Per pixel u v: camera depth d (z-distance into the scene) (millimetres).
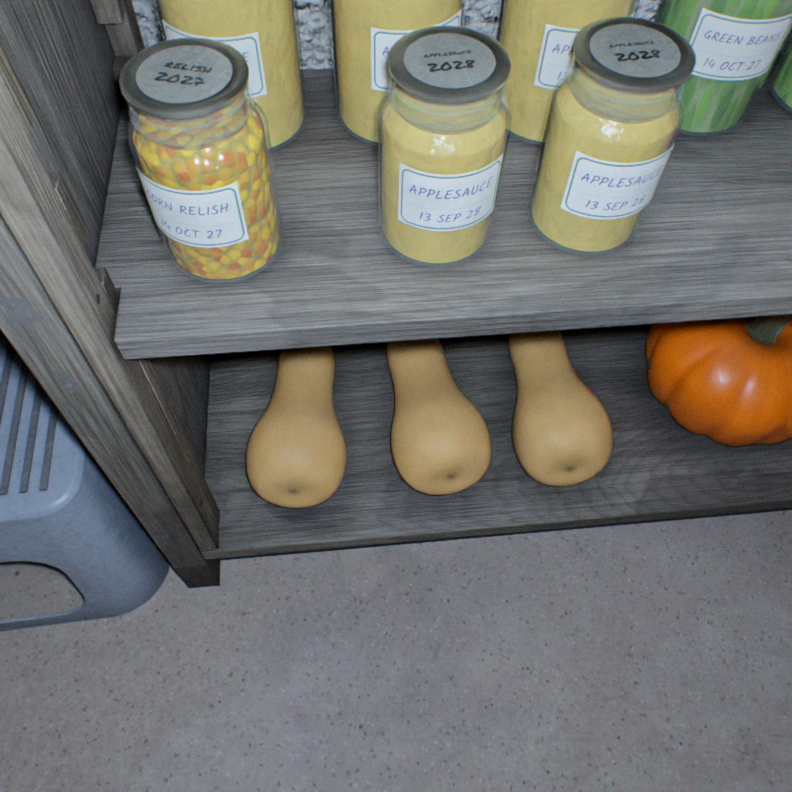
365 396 862
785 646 823
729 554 880
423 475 729
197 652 806
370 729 768
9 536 670
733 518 906
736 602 849
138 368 510
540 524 783
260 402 854
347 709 778
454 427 722
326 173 537
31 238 372
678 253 501
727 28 492
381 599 842
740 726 777
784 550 885
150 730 763
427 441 719
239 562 862
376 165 543
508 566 867
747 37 494
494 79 391
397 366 820
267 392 862
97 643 809
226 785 737
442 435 718
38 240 373
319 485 726
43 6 433
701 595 853
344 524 774
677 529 896
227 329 458
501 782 744
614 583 858
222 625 822
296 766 748
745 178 544
